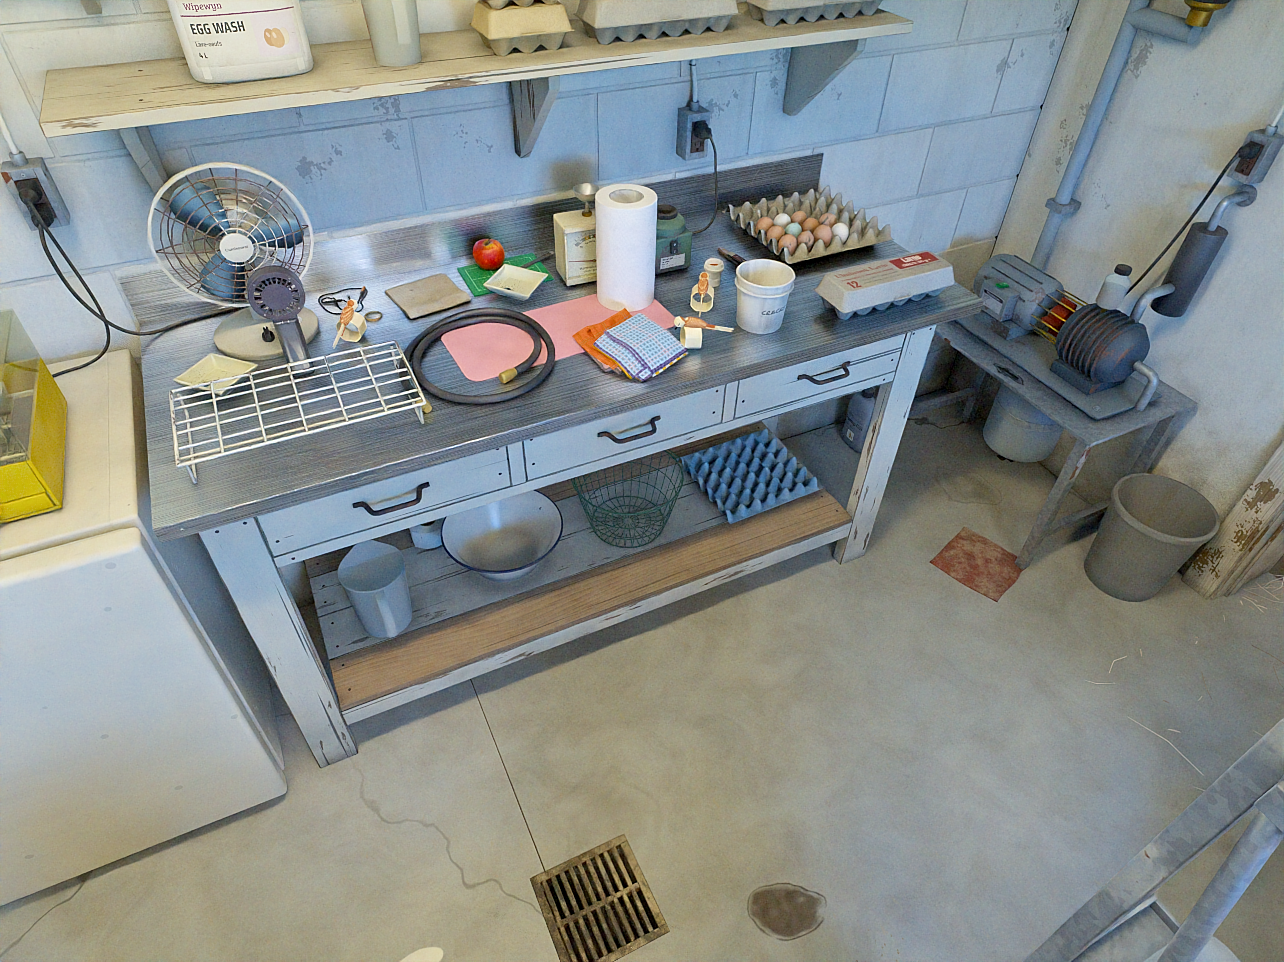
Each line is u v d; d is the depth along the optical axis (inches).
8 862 59.29
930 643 84.32
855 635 84.85
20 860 59.71
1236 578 88.20
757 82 73.24
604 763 73.63
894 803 71.48
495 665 74.55
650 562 81.23
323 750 71.10
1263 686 81.37
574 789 71.75
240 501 48.44
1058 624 86.54
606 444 62.80
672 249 68.38
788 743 75.52
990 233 100.69
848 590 89.34
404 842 67.98
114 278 59.93
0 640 47.41
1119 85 82.46
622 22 56.29
